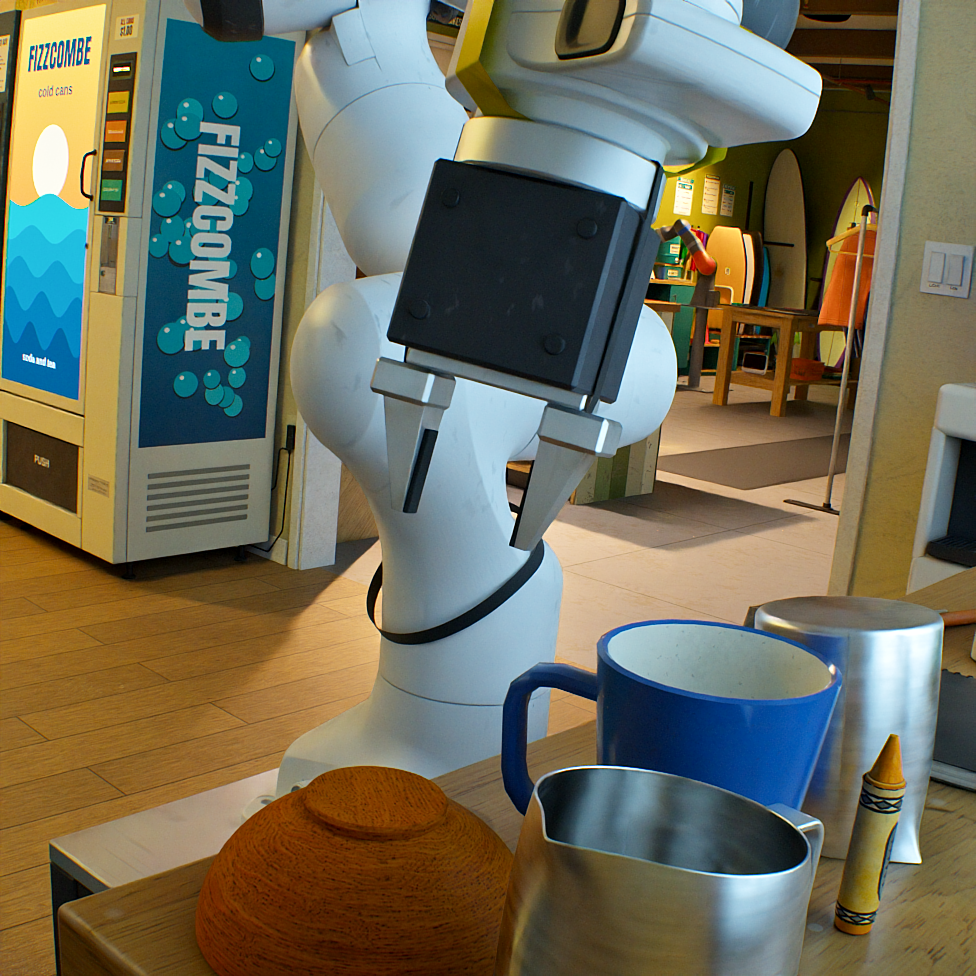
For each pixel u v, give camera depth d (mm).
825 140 13089
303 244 4023
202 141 3689
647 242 399
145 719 2829
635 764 415
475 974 379
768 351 12751
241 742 2767
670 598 4272
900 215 2678
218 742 2753
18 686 2922
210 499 4009
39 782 2443
